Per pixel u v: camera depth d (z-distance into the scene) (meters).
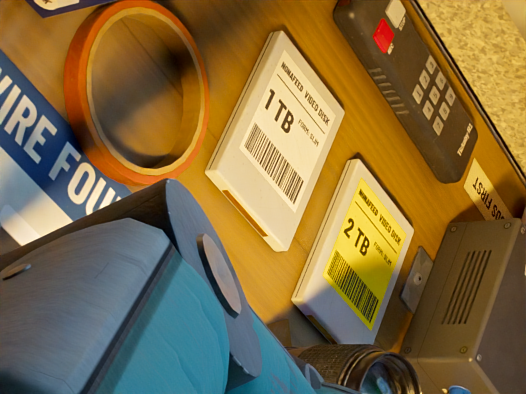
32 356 0.067
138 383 0.074
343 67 0.795
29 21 0.606
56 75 0.617
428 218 0.856
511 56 0.891
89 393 0.067
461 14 0.879
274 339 0.124
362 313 0.775
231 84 0.714
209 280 0.104
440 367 0.799
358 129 0.802
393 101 0.819
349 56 0.800
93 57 0.620
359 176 0.783
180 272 0.096
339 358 0.644
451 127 0.849
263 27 0.738
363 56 0.798
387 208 0.803
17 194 0.593
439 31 0.900
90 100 0.617
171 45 0.675
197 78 0.676
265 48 0.734
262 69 0.722
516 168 0.950
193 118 0.677
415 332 0.820
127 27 0.656
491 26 0.877
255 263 0.719
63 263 0.087
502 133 0.957
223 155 0.691
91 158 0.627
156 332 0.082
